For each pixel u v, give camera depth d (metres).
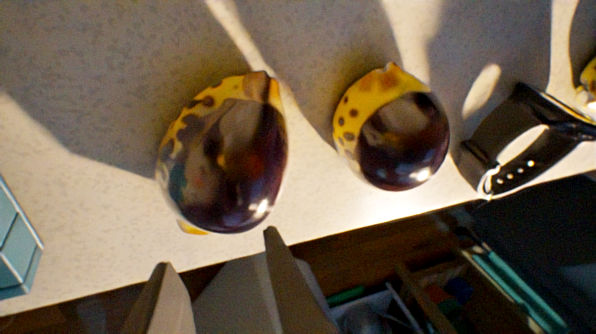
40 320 1.274
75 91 0.115
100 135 0.126
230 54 0.127
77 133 0.123
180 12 0.113
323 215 0.199
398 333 2.173
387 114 0.135
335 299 1.945
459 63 0.171
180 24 0.115
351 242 1.731
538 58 0.190
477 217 1.637
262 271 1.305
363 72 0.153
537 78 0.200
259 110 0.116
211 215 0.113
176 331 0.066
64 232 0.143
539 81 0.202
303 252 1.631
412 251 2.014
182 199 0.114
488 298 1.979
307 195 0.184
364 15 0.138
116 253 0.160
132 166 0.138
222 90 0.118
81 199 0.138
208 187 0.110
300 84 0.145
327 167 0.178
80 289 0.164
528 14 0.169
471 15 0.157
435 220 1.910
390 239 1.850
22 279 0.120
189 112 0.118
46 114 0.116
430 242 2.033
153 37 0.114
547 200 1.433
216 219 0.114
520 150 0.237
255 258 1.345
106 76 0.116
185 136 0.114
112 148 0.131
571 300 1.247
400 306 1.964
